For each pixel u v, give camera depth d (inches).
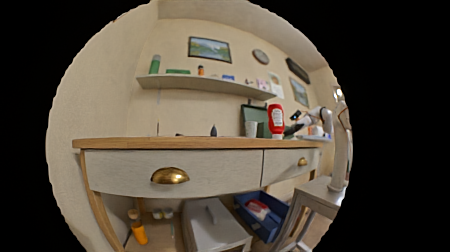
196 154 10.90
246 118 34.24
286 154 13.41
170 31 29.63
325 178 10.42
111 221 15.85
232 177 11.72
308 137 27.58
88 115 12.25
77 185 8.94
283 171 13.41
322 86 39.34
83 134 11.45
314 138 26.88
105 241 10.42
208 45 32.68
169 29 29.43
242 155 11.86
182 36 30.82
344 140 4.44
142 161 9.94
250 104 36.62
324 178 10.61
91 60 7.85
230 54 34.06
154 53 29.41
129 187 9.70
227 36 34.46
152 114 30.67
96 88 12.78
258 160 12.33
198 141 10.42
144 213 28.24
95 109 14.03
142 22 16.83
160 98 30.90
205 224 18.80
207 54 32.75
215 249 12.36
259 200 34.53
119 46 14.25
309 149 15.12
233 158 11.66
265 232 16.31
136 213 16.45
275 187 40.56
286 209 21.76
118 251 9.46
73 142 7.52
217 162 11.33
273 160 12.85
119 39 12.46
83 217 7.78
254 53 35.65
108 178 9.19
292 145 13.08
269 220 22.91
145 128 30.43
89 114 12.49
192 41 31.43
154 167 10.18
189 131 32.89
